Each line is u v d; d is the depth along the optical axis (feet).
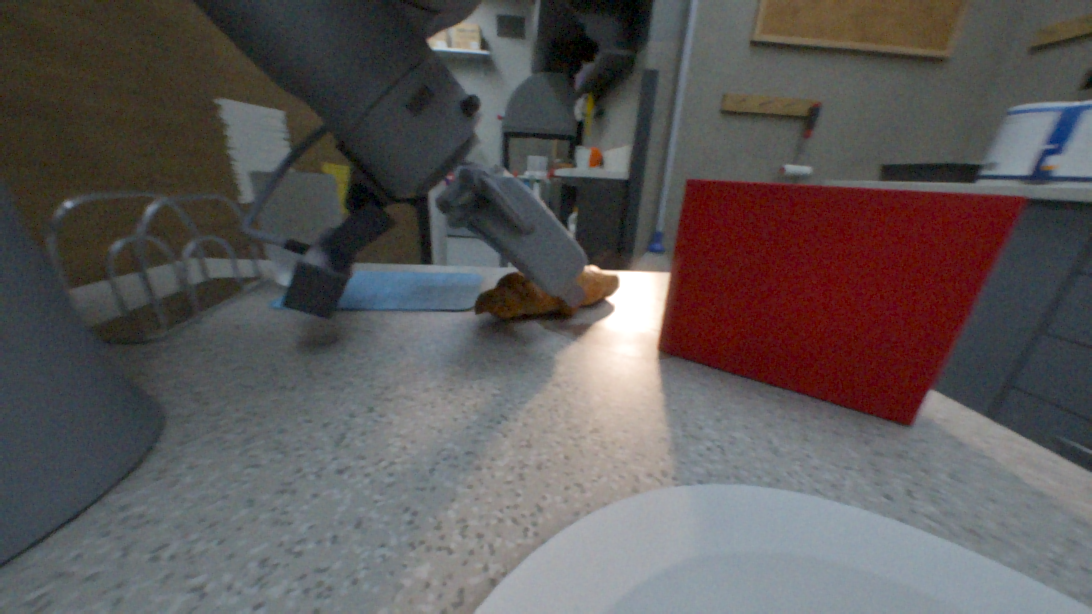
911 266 0.594
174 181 1.477
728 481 0.512
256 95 1.914
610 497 0.476
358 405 0.629
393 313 1.028
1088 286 2.644
